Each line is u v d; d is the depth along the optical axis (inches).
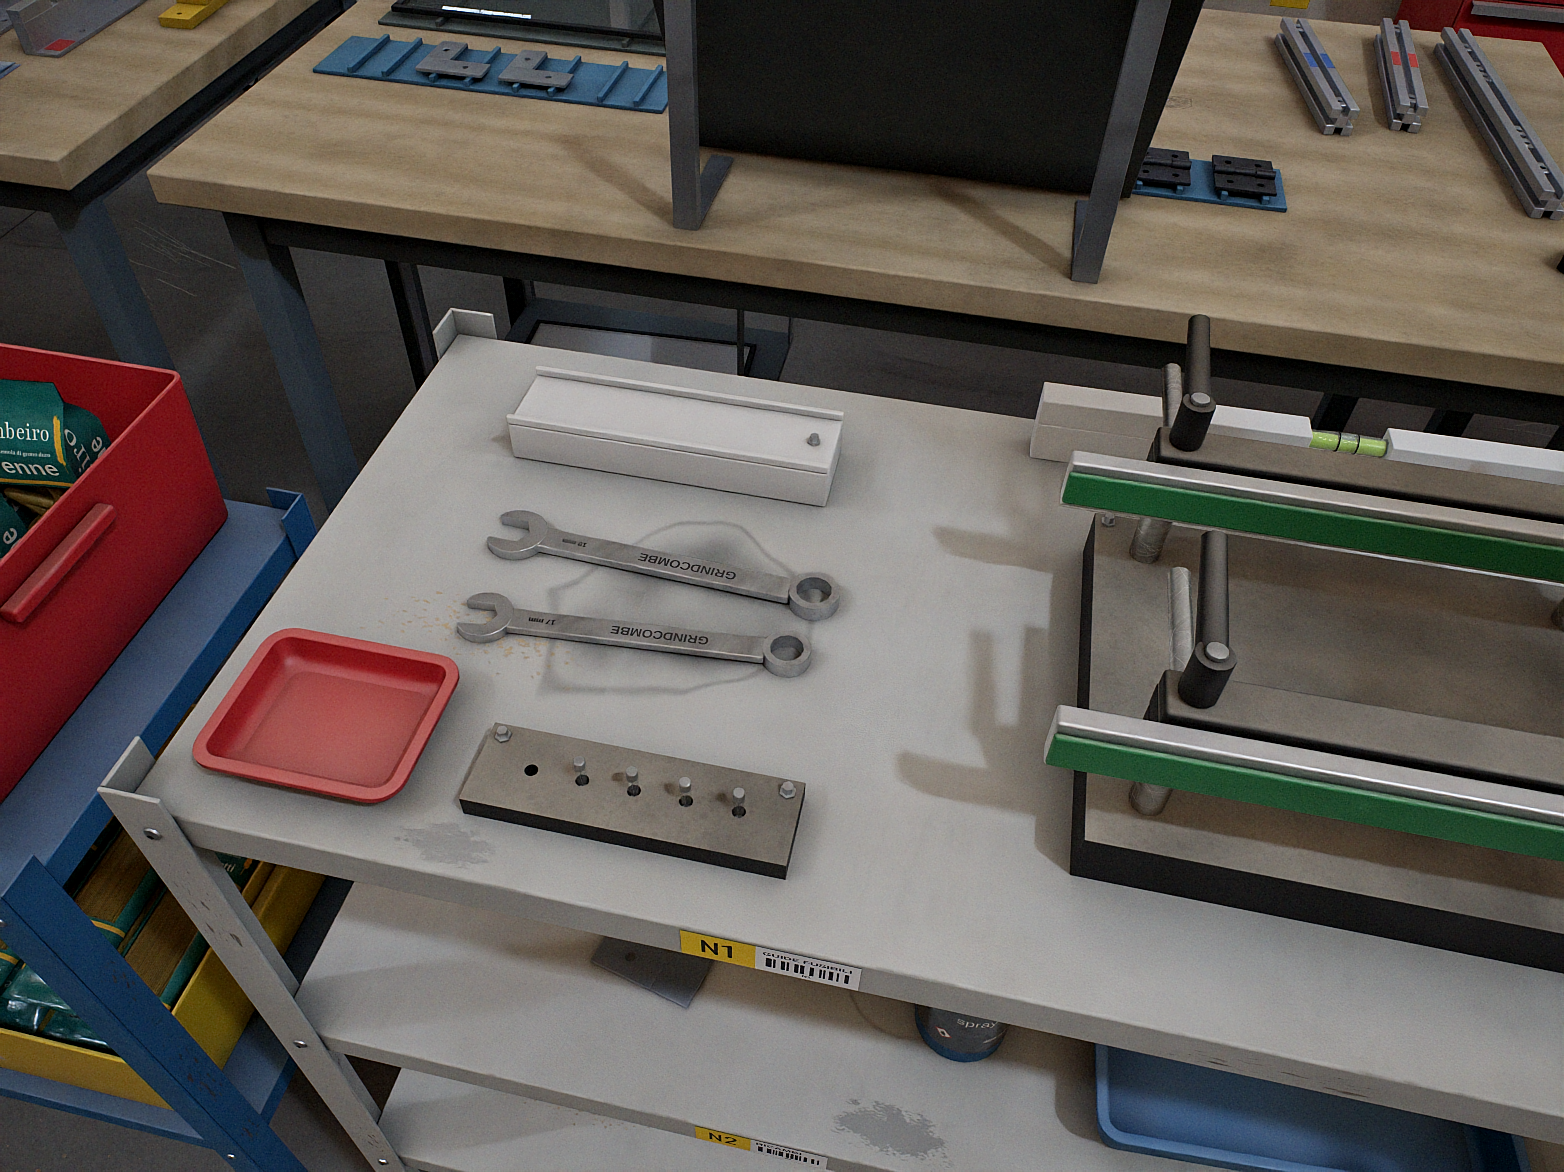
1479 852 21.93
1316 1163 29.56
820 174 46.75
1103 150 38.05
